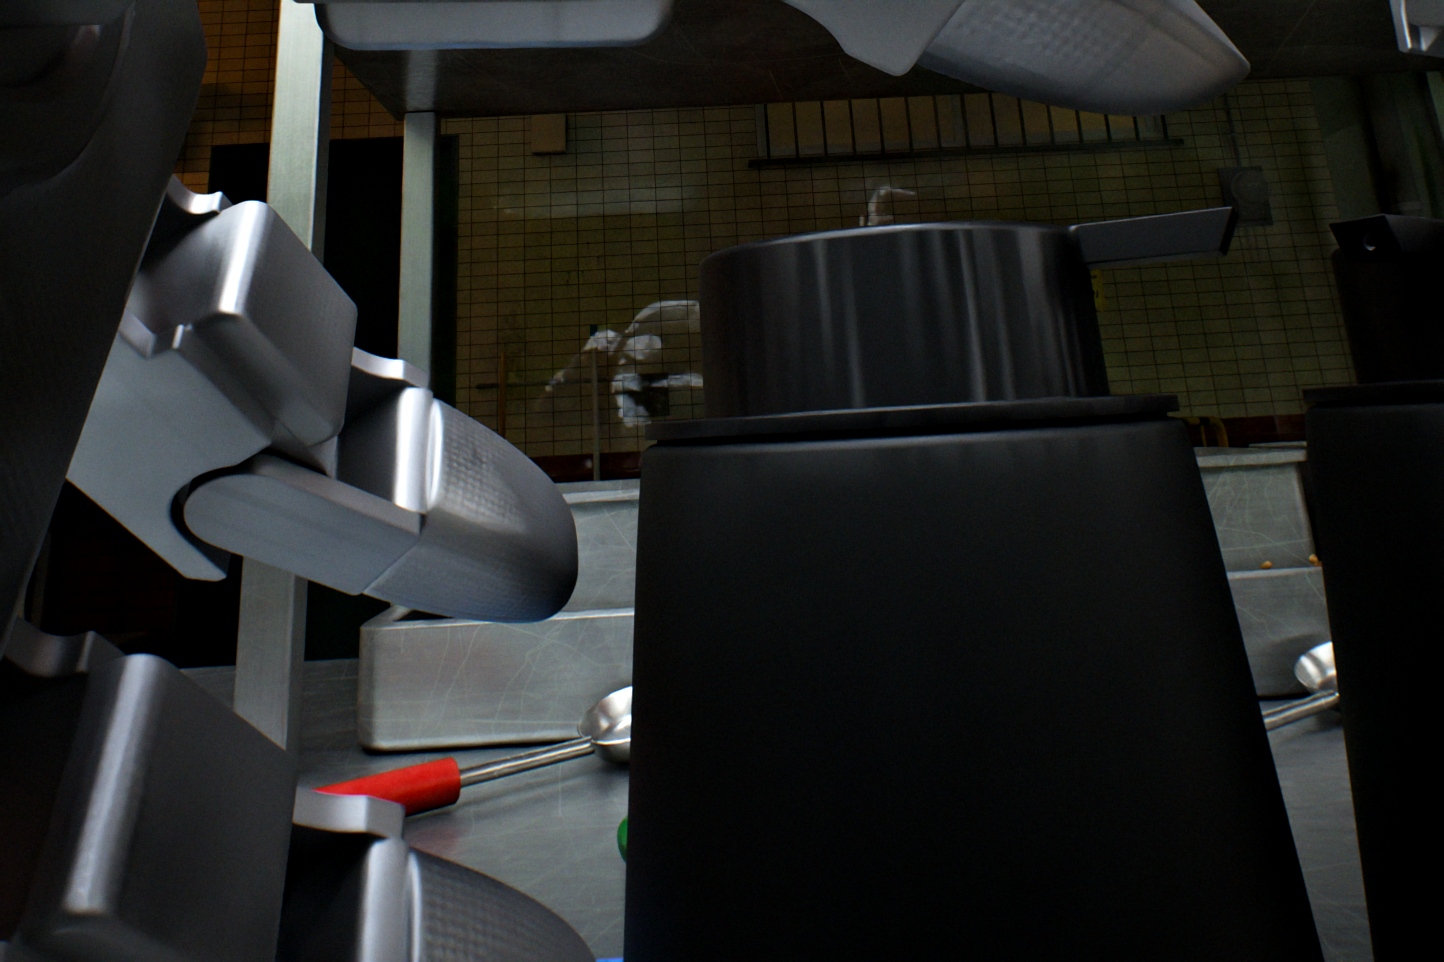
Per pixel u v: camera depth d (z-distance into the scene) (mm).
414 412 164
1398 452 200
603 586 506
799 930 140
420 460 158
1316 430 222
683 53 678
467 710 467
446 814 386
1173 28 91
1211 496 521
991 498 153
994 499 153
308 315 146
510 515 162
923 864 138
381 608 4274
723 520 163
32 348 83
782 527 157
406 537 149
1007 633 147
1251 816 150
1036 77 92
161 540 143
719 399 186
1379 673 199
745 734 152
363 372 165
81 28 92
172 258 144
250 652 445
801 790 145
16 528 79
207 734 101
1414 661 192
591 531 513
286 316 141
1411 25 275
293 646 450
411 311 724
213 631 4242
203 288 136
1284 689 474
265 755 107
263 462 142
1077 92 94
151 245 148
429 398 168
